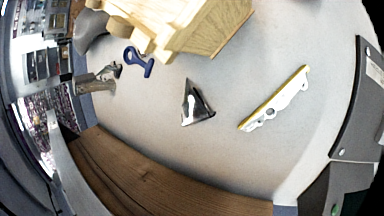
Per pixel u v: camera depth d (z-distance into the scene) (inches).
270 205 5.47
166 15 2.37
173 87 7.91
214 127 7.20
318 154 3.37
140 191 8.33
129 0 2.73
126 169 10.54
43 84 90.00
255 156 6.13
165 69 7.80
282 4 2.86
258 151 5.95
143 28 2.52
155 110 9.50
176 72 7.44
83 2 56.33
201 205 7.11
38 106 83.26
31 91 75.49
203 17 2.04
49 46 84.58
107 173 9.64
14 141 45.91
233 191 7.83
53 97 104.64
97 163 10.62
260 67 4.78
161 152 10.93
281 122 4.80
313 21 2.13
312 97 3.41
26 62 58.86
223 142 7.15
